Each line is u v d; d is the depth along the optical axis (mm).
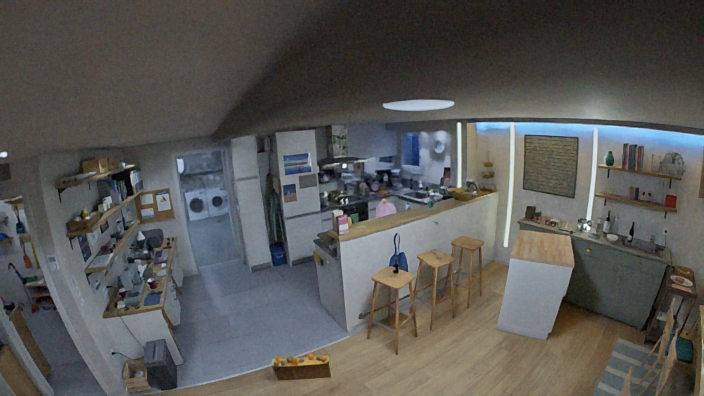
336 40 267
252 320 3021
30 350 1162
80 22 157
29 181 1080
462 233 3512
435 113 2572
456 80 172
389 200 5216
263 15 281
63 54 197
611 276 2093
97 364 1428
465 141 3969
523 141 3367
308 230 4463
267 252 4329
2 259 2042
